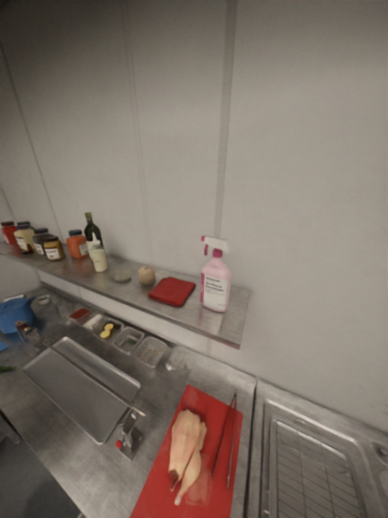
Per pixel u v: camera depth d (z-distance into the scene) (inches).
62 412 29.27
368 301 20.18
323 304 22.64
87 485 21.94
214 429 27.07
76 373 35.47
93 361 38.00
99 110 26.91
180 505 20.34
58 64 27.11
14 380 34.01
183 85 20.49
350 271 19.89
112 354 39.76
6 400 30.74
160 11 18.77
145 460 24.13
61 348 40.95
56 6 23.74
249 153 20.08
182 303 23.12
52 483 41.51
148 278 27.08
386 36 12.99
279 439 26.31
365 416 25.91
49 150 35.81
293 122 17.34
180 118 22.04
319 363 26.11
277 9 14.97
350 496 21.12
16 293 60.10
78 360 38.16
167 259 32.26
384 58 13.42
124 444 25.22
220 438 26.07
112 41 22.19
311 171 18.15
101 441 25.82
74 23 23.51
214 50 17.99
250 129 19.18
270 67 16.59
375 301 19.86
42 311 53.15
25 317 46.64
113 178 30.81
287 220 20.90
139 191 29.30
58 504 38.64
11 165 44.85
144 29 20.09
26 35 27.77
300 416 29.09
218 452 23.99
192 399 30.99
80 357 38.85
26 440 25.85
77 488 21.69
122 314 47.65
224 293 20.47
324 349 24.90
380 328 20.64
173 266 32.24
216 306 21.57
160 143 24.48
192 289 26.29
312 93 15.98
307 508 20.36
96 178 32.70
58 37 25.37
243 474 22.93
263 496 21.35
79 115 29.00
